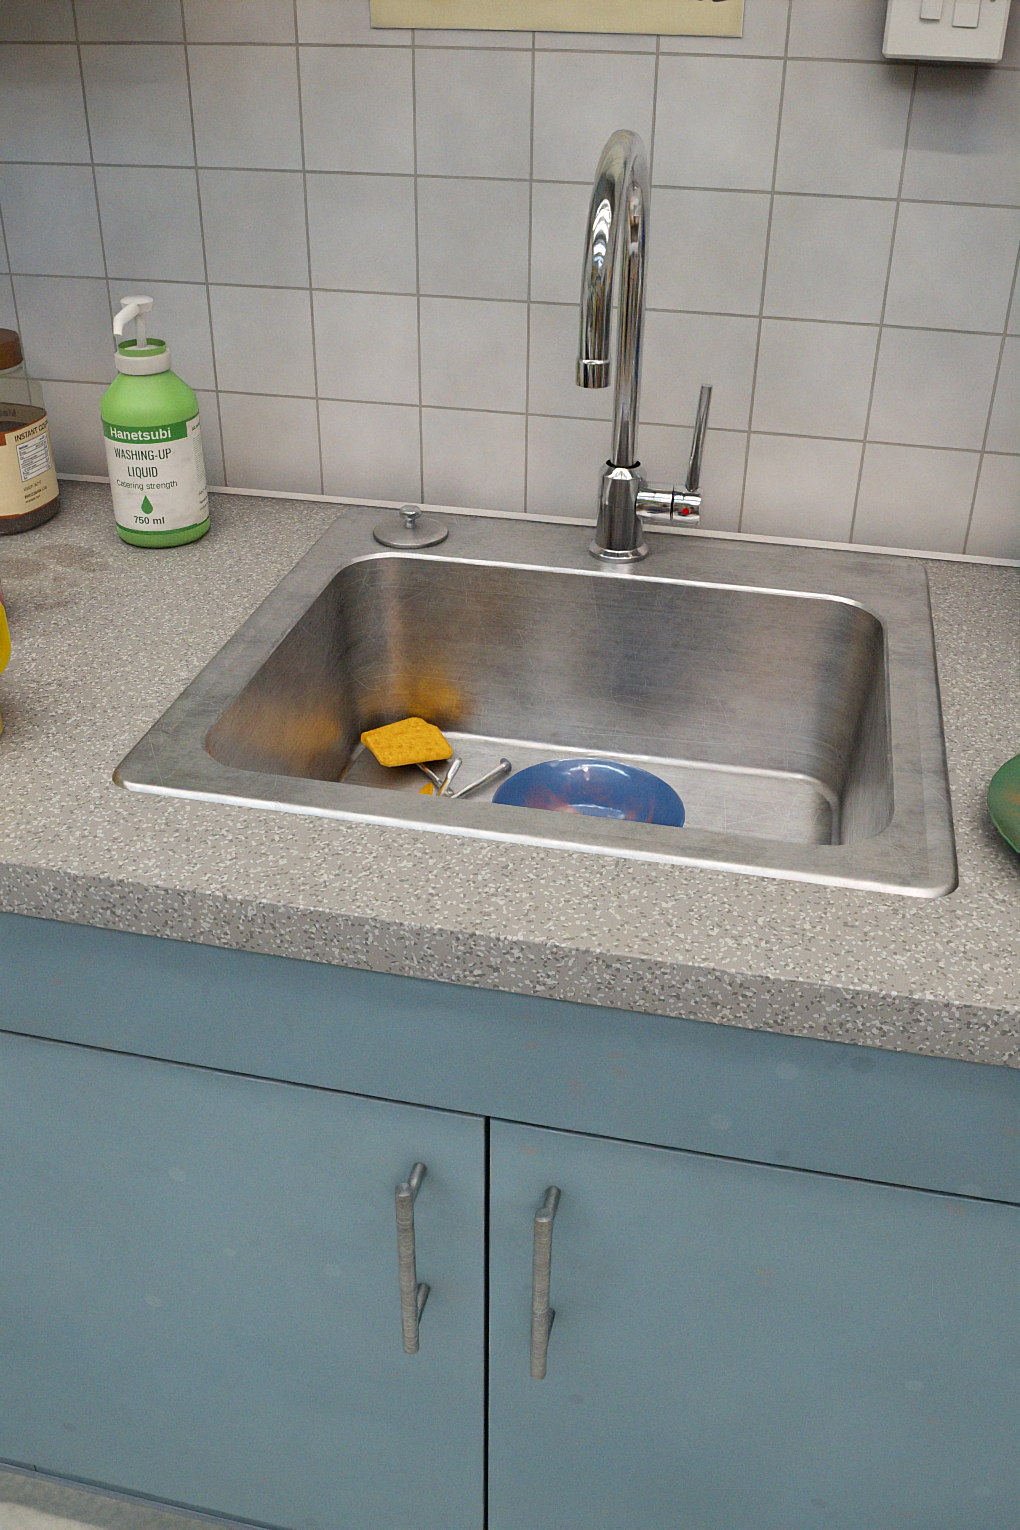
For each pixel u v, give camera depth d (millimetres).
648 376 1197
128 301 1136
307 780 890
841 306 1131
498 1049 859
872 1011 730
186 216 1212
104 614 1106
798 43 1039
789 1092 825
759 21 1037
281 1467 1172
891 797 883
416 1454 1115
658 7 1045
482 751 1258
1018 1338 892
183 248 1228
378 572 1218
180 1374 1131
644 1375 996
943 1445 965
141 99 1168
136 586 1153
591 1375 1009
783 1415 985
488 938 762
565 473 1259
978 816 866
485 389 1235
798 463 1207
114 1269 1073
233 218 1204
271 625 1086
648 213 1057
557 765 1117
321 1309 1040
